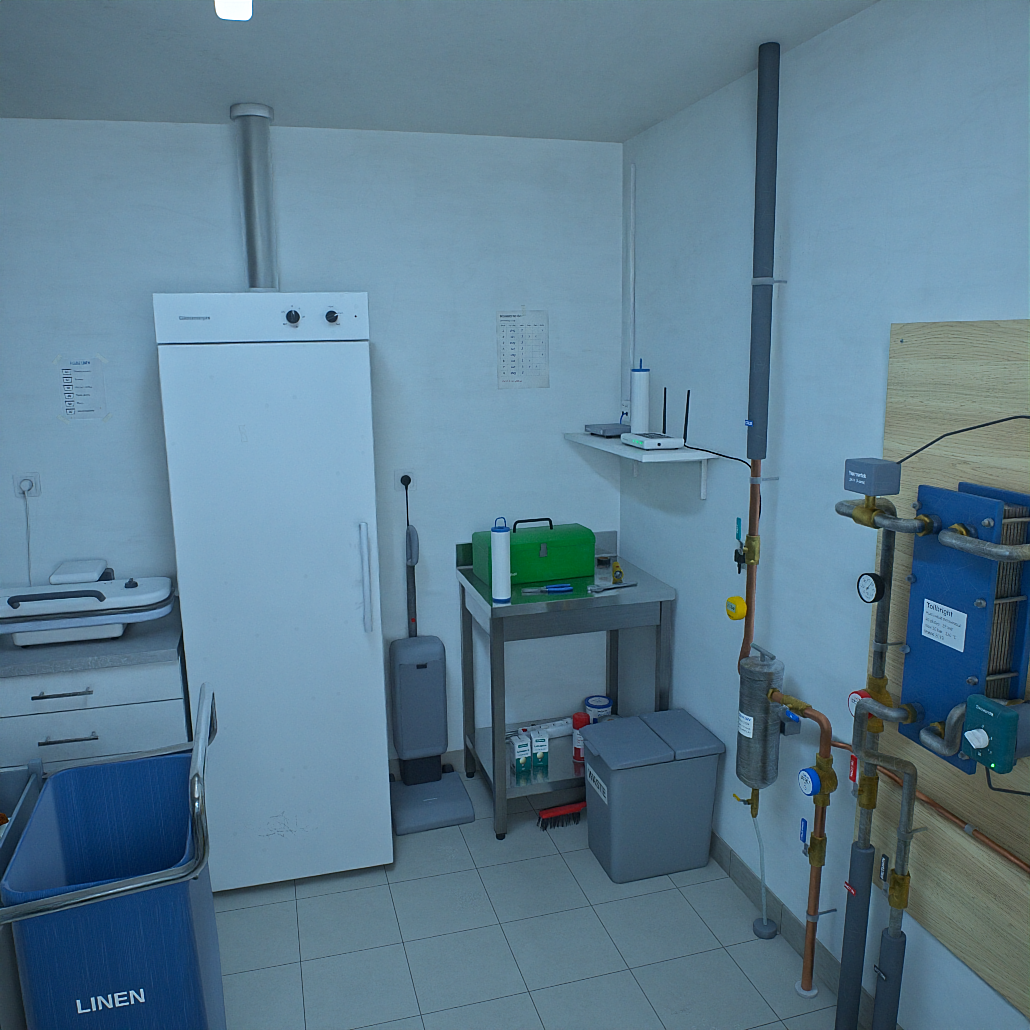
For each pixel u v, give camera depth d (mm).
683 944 2496
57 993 1342
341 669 2690
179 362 2398
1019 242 1581
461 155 3108
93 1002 1360
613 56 2261
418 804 3164
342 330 2504
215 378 2432
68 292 2838
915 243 1840
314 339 2488
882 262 1945
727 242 2587
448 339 3218
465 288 3200
